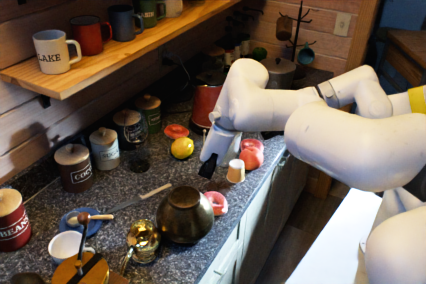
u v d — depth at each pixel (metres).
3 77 1.037
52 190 1.272
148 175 1.343
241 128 0.660
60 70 1.020
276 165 1.560
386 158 0.418
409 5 3.984
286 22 1.857
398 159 0.422
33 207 1.207
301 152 0.520
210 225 1.056
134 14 1.194
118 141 1.447
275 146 1.498
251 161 1.330
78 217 0.863
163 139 1.524
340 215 1.212
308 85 1.931
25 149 1.192
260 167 1.391
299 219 2.410
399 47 2.290
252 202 1.385
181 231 1.015
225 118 0.762
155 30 1.319
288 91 0.692
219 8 1.568
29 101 1.157
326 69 2.129
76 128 1.365
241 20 2.235
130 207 1.215
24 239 1.075
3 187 1.135
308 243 2.256
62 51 1.002
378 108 0.894
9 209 1.004
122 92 1.537
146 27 1.327
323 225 2.373
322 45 2.074
